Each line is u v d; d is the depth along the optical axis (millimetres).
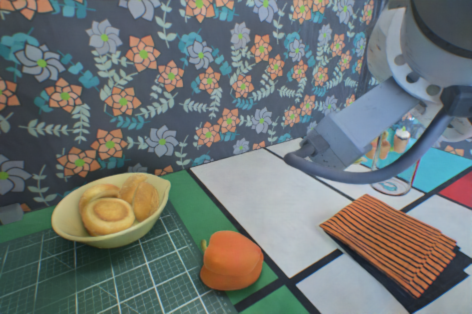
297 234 471
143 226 394
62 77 476
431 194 586
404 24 113
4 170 484
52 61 459
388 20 148
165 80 578
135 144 599
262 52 686
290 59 747
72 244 446
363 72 938
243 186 617
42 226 491
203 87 635
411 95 154
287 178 650
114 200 421
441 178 649
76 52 472
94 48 484
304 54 768
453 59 94
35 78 455
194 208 541
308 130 917
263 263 412
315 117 909
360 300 355
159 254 425
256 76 706
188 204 553
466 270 400
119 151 586
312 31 750
